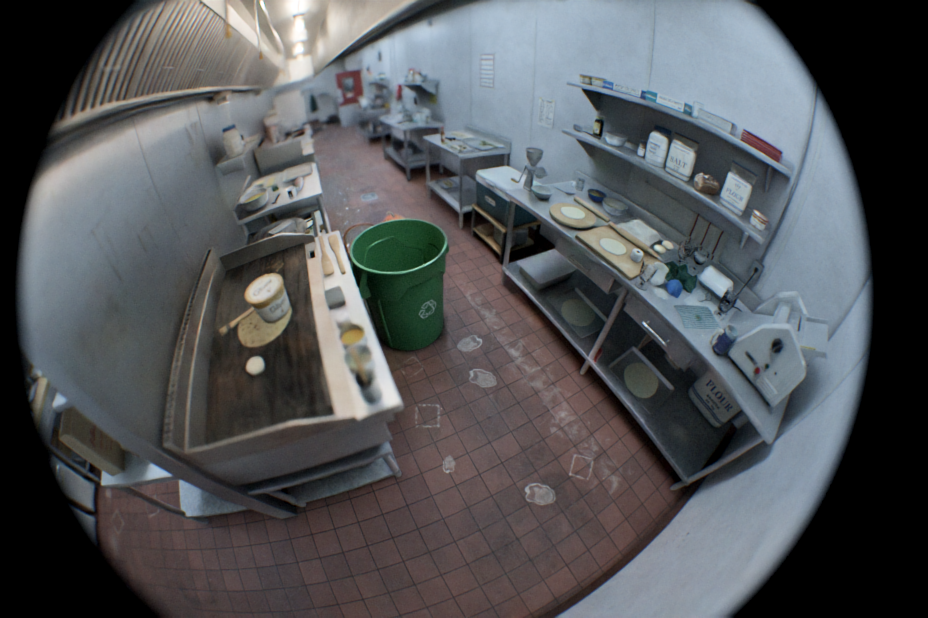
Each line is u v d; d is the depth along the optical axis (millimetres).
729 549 379
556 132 2302
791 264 822
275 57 3018
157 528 937
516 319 2405
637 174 1733
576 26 1514
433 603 969
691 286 1310
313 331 1156
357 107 6847
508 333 2302
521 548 1184
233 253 1475
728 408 1197
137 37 270
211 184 1588
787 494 311
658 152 1349
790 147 610
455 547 1216
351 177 4966
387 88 6010
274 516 1203
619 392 1640
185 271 1091
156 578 621
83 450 414
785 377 632
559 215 1784
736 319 1068
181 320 964
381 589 1021
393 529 1293
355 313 1219
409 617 900
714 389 1304
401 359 2154
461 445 1671
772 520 292
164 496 1149
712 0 514
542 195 1983
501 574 1081
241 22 1015
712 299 1236
